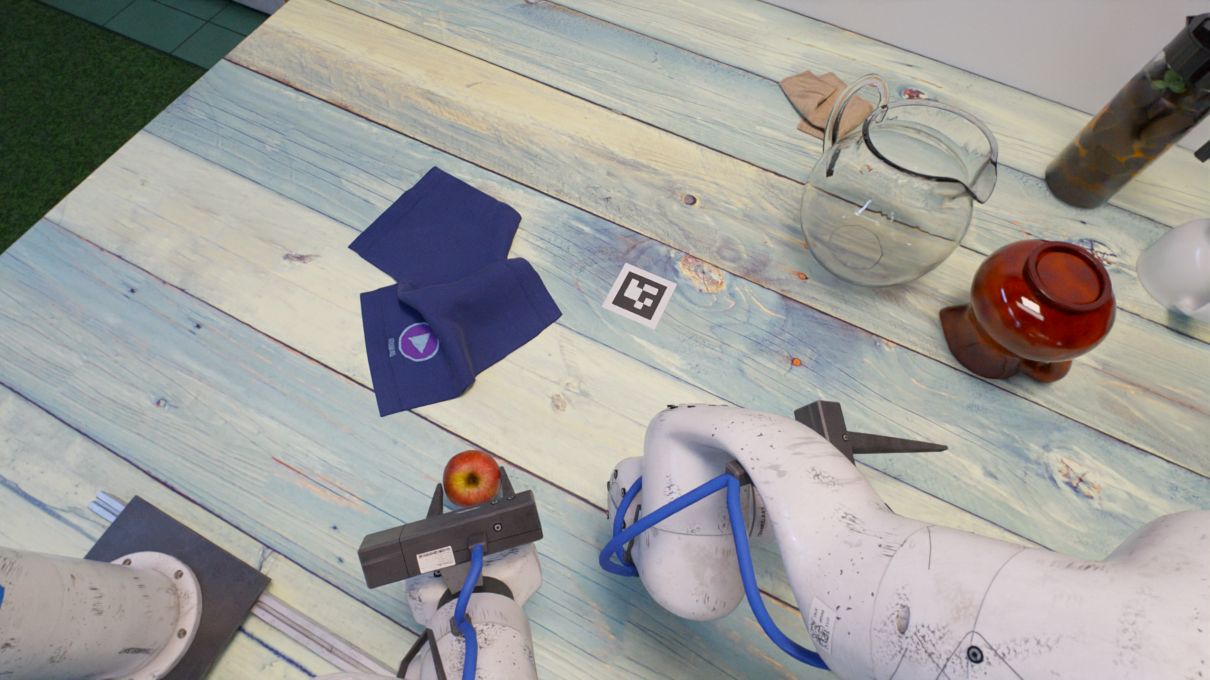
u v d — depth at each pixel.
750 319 0.770
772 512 0.312
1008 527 0.664
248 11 2.128
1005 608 0.219
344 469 0.671
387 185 0.848
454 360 0.702
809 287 0.793
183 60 2.008
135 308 0.752
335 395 0.709
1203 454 0.707
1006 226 0.847
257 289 0.769
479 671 0.359
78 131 1.856
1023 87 0.966
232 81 0.929
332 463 0.674
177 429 0.686
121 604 0.500
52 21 2.074
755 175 0.875
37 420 0.685
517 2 1.028
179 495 0.653
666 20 1.019
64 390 0.702
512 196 0.845
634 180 0.864
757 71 0.970
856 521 0.295
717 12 1.032
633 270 0.797
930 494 0.678
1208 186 0.893
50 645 0.434
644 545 0.413
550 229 0.822
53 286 0.762
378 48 0.969
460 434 0.693
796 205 0.853
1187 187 0.891
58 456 0.668
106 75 1.965
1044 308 0.619
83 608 0.460
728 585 0.392
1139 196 0.880
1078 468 0.695
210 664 0.561
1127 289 0.807
